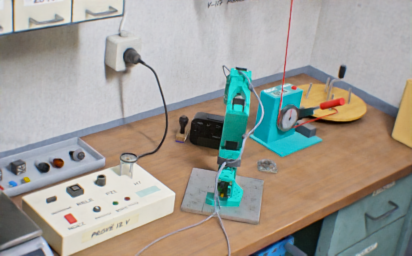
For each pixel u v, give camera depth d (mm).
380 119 2183
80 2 1434
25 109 1704
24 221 1344
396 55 2189
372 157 1949
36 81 1691
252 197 1669
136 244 1473
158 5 1859
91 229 1427
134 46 1789
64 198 1498
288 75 2411
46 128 1775
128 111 1951
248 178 1746
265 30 2217
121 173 1604
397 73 2201
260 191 1698
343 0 2293
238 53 2174
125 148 1831
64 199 1495
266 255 1802
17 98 1674
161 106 2035
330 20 2353
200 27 2006
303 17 2327
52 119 1776
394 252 2270
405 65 2173
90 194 1523
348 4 2282
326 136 2032
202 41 2037
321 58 2421
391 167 1910
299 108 2008
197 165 1796
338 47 2354
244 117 1539
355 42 2296
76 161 1738
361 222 1991
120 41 1753
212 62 2107
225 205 1620
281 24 2261
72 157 1753
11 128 1700
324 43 2395
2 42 1581
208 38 2049
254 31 2182
